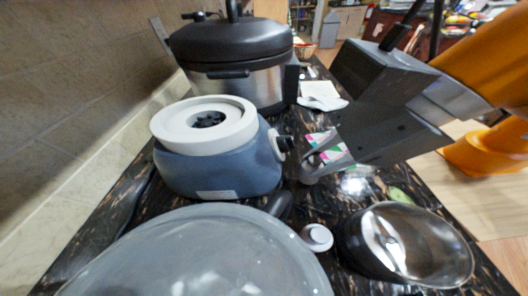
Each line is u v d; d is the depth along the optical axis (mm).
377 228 242
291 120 505
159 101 521
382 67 101
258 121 271
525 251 926
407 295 208
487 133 371
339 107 531
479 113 141
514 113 138
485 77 121
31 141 239
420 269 205
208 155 218
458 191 371
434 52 159
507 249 937
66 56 287
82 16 314
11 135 220
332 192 319
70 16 295
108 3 368
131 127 411
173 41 351
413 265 208
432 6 2498
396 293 210
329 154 392
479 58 120
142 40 463
